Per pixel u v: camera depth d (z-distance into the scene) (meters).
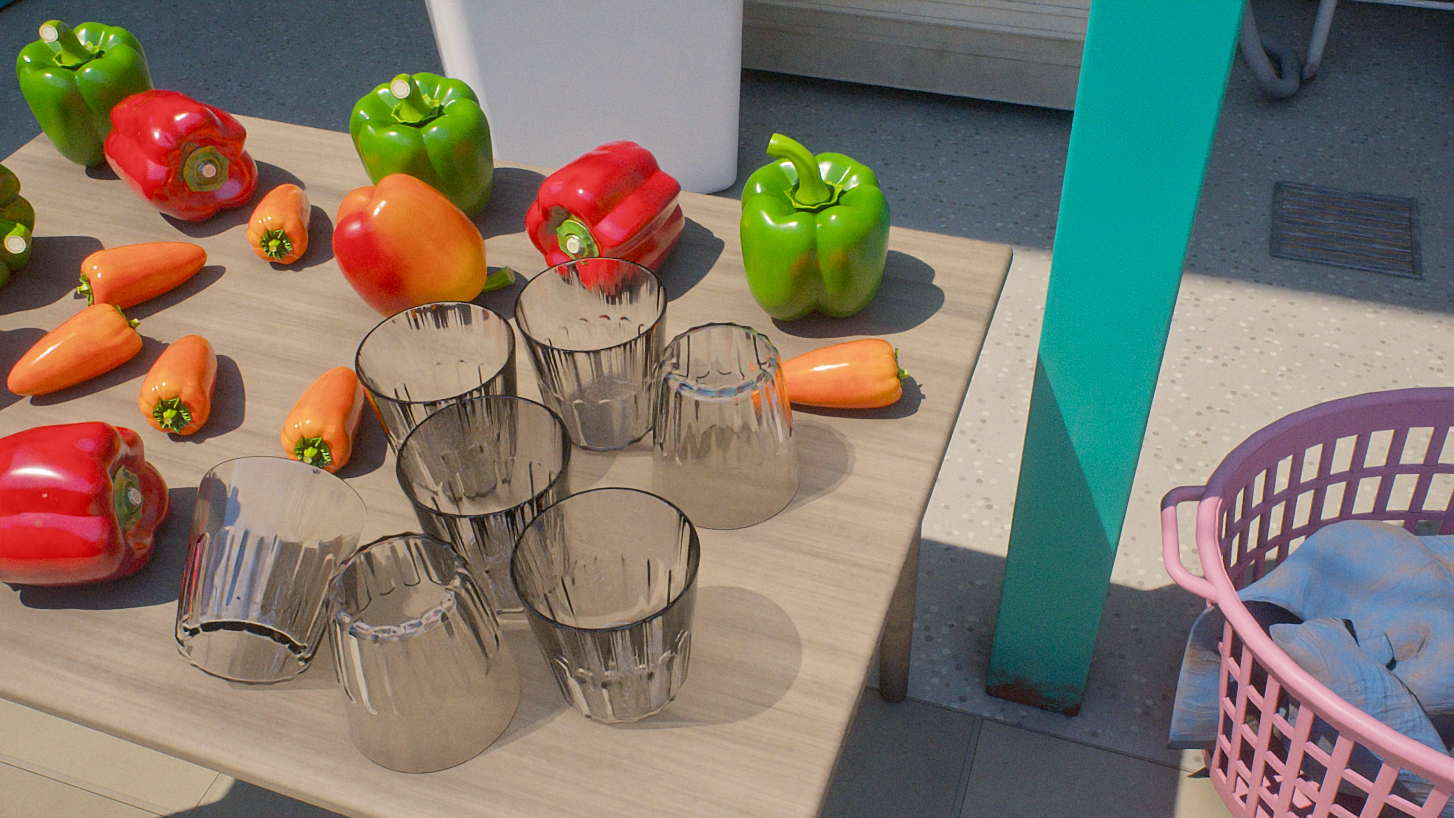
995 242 1.648
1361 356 1.461
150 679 0.634
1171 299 0.826
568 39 1.522
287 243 0.867
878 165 1.790
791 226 0.748
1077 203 0.804
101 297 0.827
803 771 0.582
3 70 2.105
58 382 0.780
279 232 0.862
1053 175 1.754
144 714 0.619
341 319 0.837
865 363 0.728
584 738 0.599
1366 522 0.975
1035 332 1.515
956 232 1.667
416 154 0.842
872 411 0.753
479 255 0.807
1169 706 1.136
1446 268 1.571
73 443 0.641
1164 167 0.769
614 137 1.634
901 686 1.135
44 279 0.883
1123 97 0.750
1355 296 1.539
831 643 0.633
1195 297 1.550
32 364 0.773
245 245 0.902
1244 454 1.009
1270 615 0.945
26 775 1.133
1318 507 1.102
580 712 0.610
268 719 0.614
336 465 0.721
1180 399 1.422
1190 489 0.984
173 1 2.268
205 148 0.897
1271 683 0.901
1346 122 1.821
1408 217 1.648
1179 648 1.181
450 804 0.577
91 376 0.791
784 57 1.904
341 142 0.999
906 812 1.072
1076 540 0.991
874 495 0.704
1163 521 0.962
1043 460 0.950
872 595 0.654
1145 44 0.725
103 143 0.959
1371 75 1.912
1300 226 1.640
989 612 1.220
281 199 0.874
